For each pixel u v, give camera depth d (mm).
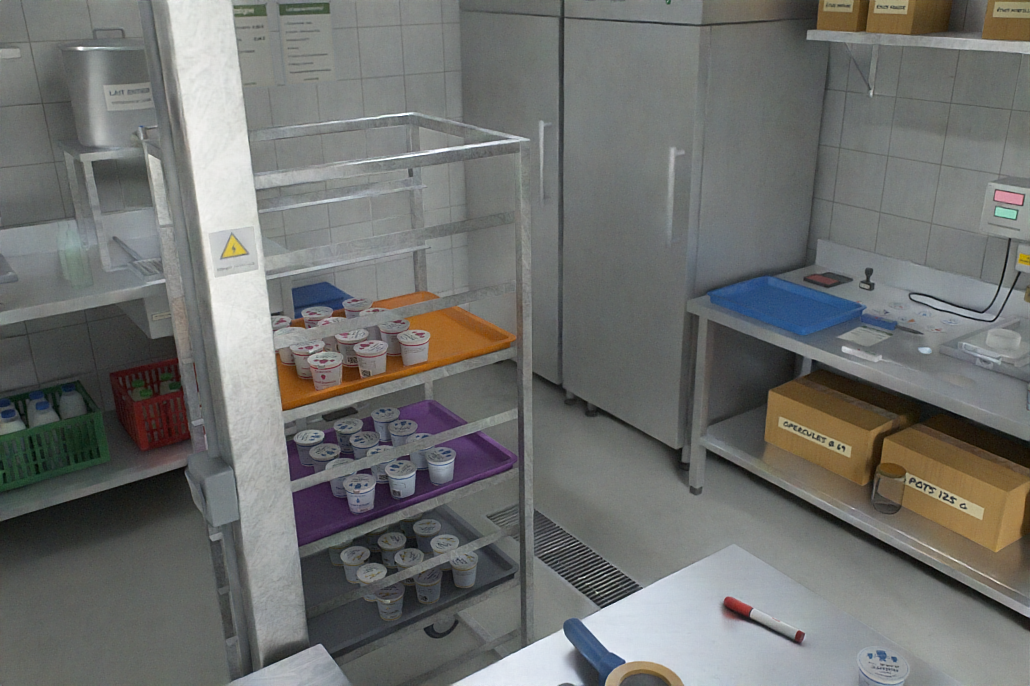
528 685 1388
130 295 2983
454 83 4166
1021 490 2700
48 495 3071
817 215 3600
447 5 4034
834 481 3103
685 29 3024
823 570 3070
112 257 3288
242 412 1304
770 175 3380
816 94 3395
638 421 3680
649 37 3161
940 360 2740
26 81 3205
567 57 3530
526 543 2218
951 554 2723
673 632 1493
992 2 2672
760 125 3270
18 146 3247
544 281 3984
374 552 2401
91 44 3010
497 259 4245
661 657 1441
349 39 3823
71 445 3274
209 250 1209
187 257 1228
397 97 4024
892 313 3103
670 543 3216
